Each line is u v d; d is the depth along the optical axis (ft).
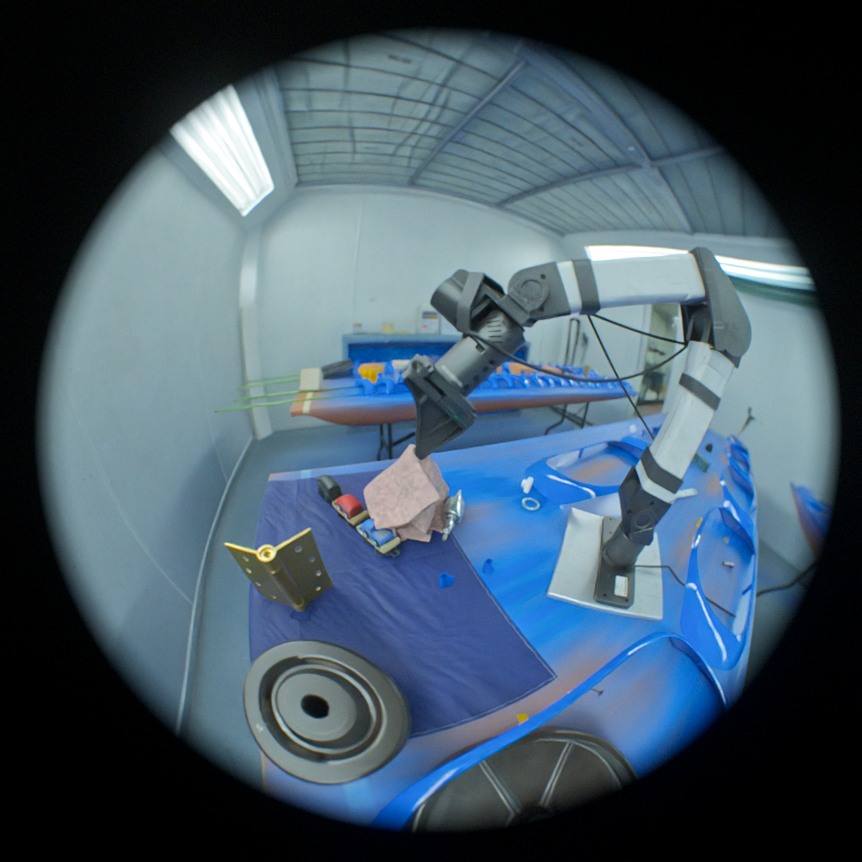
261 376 6.611
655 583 0.793
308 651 0.467
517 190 4.956
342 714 0.293
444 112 1.811
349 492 1.530
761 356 2.415
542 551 1.171
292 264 5.671
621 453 2.219
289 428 7.747
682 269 0.434
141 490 1.441
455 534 1.290
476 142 2.808
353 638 0.701
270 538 1.073
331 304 6.751
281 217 4.704
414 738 0.334
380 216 5.954
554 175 3.547
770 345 2.012
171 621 1.090
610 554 0.969
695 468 1.914
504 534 1.295
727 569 0.645
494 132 2.319
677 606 0.628
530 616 0.827
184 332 2.602
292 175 3.357
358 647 0.668
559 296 0.723
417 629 0.779
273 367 6.786
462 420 1.011
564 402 4.364
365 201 5.506
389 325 7.185
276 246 5.151
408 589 0.958
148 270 1.124
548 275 0.711
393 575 1.019
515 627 0.782
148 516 1.472
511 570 1.070
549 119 1.513
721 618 0.398
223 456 4.486
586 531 1.234
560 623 0.770
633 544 0.854
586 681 0.386
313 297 6.428
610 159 1.992
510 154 3.100
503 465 1.950
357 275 6.652
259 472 5.418
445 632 0.773
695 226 2.376
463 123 2.086
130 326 1.117
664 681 0.307
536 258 8.444
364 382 3.407
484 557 1.149
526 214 6.576
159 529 1.644
